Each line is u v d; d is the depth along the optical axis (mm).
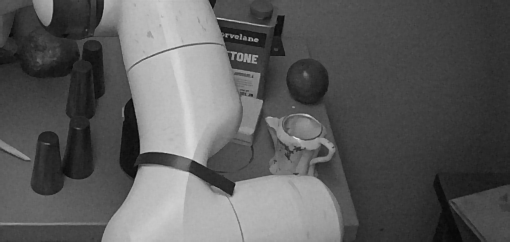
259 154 1848
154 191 1144
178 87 1174
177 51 1183
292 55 2057
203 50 1190
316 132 1799
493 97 2224
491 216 1935
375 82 2180
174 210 1129
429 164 2325
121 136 1857
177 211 1128
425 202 2392
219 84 1185
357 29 2098
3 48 1943
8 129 1850
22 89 1929
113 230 1137
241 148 1856
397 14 2083
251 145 1860
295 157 1766
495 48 2148
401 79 2180
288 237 1149
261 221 1145
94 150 1826
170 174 1146
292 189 1174
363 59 2143
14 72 1963
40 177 1724
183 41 1187
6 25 1858
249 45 1855
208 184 1158
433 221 2430
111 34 1321
